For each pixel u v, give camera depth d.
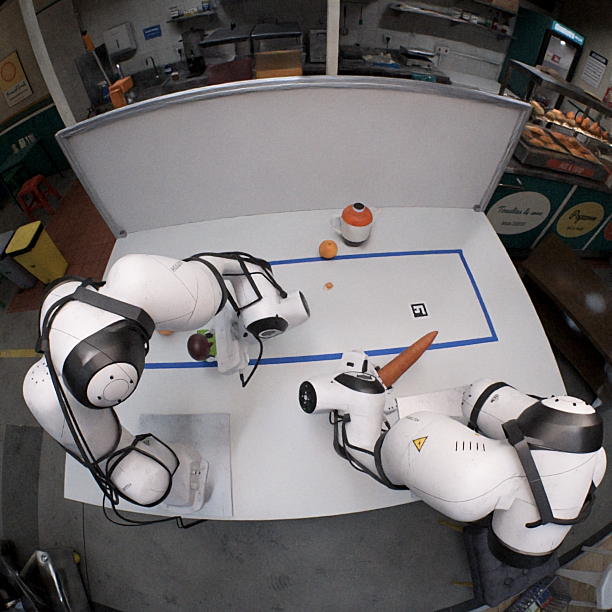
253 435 0.845
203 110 0.862
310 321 1.044
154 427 0.831
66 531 1.116
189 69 2.277
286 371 0.951
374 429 0.555
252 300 0.628
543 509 0.198
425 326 1.030
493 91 2.346
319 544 1.222
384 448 0.388
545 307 1.732
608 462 1.265
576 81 1.948
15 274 1.845
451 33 2.232
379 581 1.102
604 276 2.100
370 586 1.090
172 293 0.369
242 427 0.857
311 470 0.793
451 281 1.131
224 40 0.802
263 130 0.968
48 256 1.882
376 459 0.411
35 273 1.904
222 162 1.064
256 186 1.190
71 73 2.060
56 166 2.853
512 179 1.409
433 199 1.321
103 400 0.277
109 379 0.273
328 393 0.578
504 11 1.830
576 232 1.806
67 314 0.282
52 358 0.274
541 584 0.882
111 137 0.861
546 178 1.346
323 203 1.310
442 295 1.097
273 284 0.649
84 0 1.362
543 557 0.191
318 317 1.051
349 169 1.157
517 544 0.212
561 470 0.202
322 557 1.185
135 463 0.446
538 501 0.204
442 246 1.228
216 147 1.002
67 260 2.207
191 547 1.185
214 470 0.773
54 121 2.485
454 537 1.197
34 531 1.057
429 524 1.250
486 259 1.195
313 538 1.239
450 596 1.012
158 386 0.917
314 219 1.304
